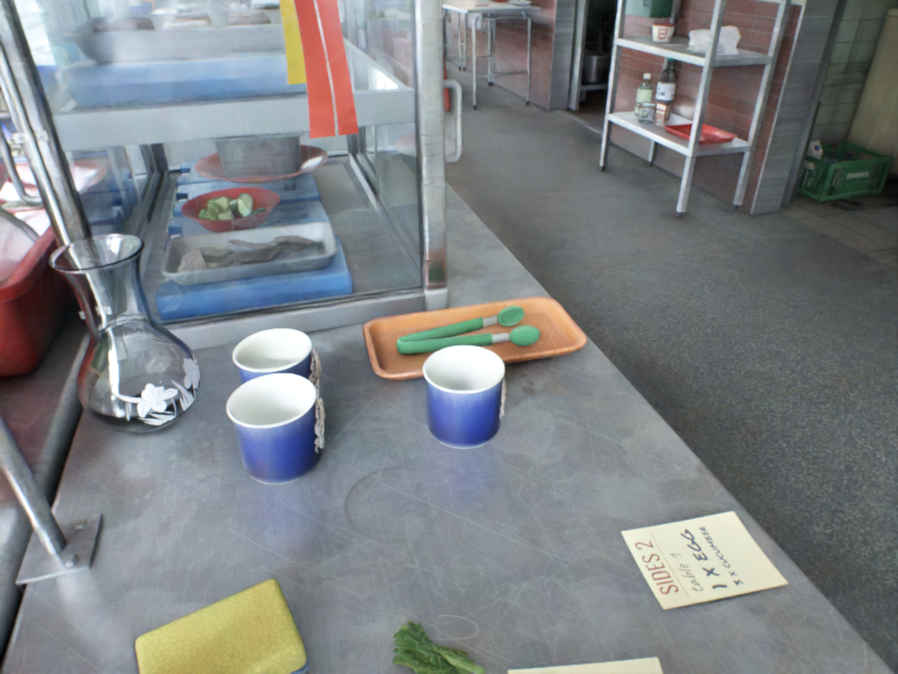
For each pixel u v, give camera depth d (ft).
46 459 2.016
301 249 2.920
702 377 6.148
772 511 4.683
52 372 2.421
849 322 7.016
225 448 2.043
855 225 9.445
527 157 12.610
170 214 3.671
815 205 10.182
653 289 7.729
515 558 1.666
